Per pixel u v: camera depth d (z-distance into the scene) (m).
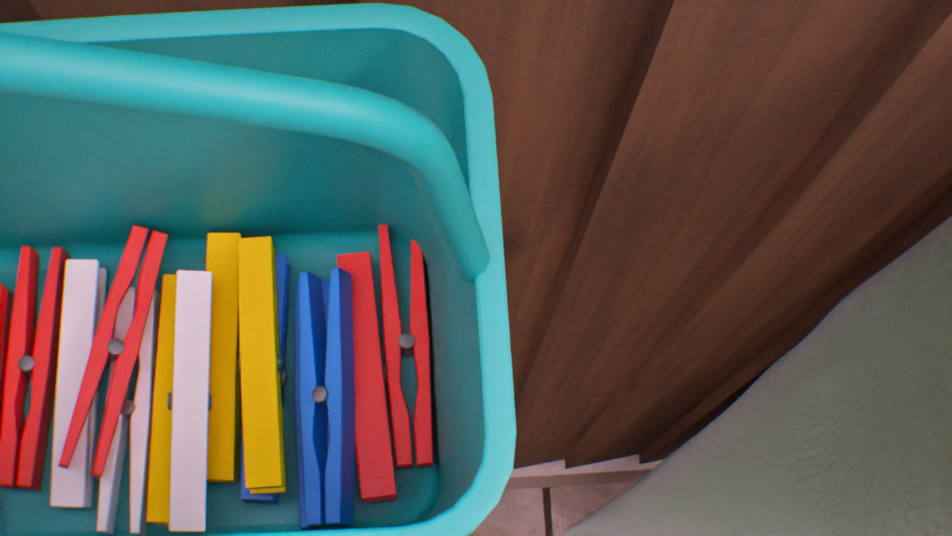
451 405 0.308
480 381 0.243
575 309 0.741
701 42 0.399
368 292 0.362
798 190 0.554
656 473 1.080
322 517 0.336
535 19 0.390
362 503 0.358
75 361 0.351
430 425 0.354
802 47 0.418
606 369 0.966
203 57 0.267
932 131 0.498
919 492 0.585
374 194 0.348
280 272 0.361
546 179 0.542
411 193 0.339
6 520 0.351
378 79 0.282
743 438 0.837
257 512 0.356
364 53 0.271
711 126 0.478
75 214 0.348
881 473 0.630
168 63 0.158
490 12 0.379
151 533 0.352
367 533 0.231
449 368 0.310
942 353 0.563
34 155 0.308
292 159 0.322
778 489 0.775
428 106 0.286
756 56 0.419
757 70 0.431
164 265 0.374
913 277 0.587
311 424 0.343
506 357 0.241
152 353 0.357
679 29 0.386
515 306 0.760
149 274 0.352
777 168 0.548
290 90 0.165
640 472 1.574
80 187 0.330
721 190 0.564
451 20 0.379
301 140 0.311
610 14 0.397
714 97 0.449
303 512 0.345
